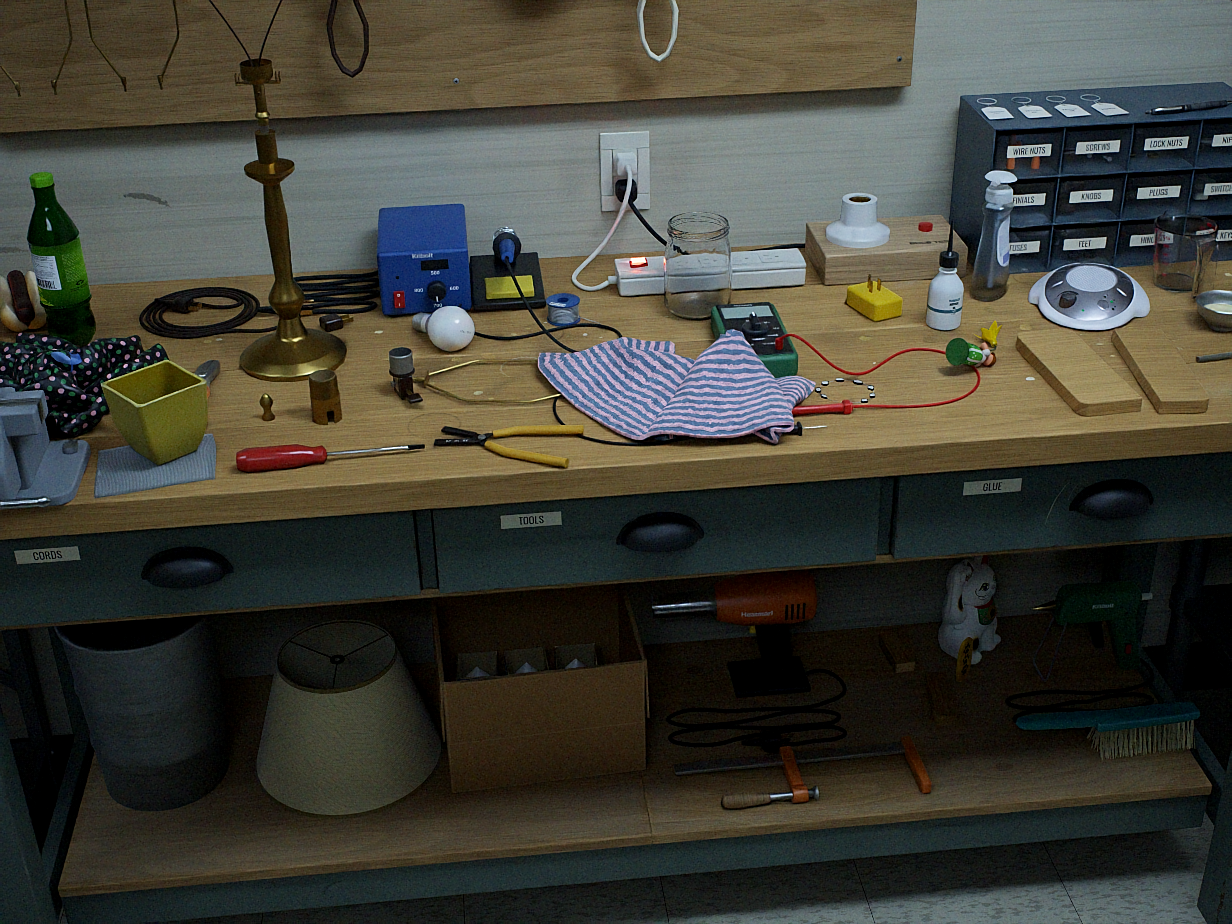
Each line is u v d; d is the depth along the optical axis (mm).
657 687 2530
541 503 1831
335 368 2000
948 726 2431
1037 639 2620
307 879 2222
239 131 2181
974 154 2201
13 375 1950
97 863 2212
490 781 2323
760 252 2215
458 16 2106
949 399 1896
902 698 2493
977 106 2199
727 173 2285
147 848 2236
